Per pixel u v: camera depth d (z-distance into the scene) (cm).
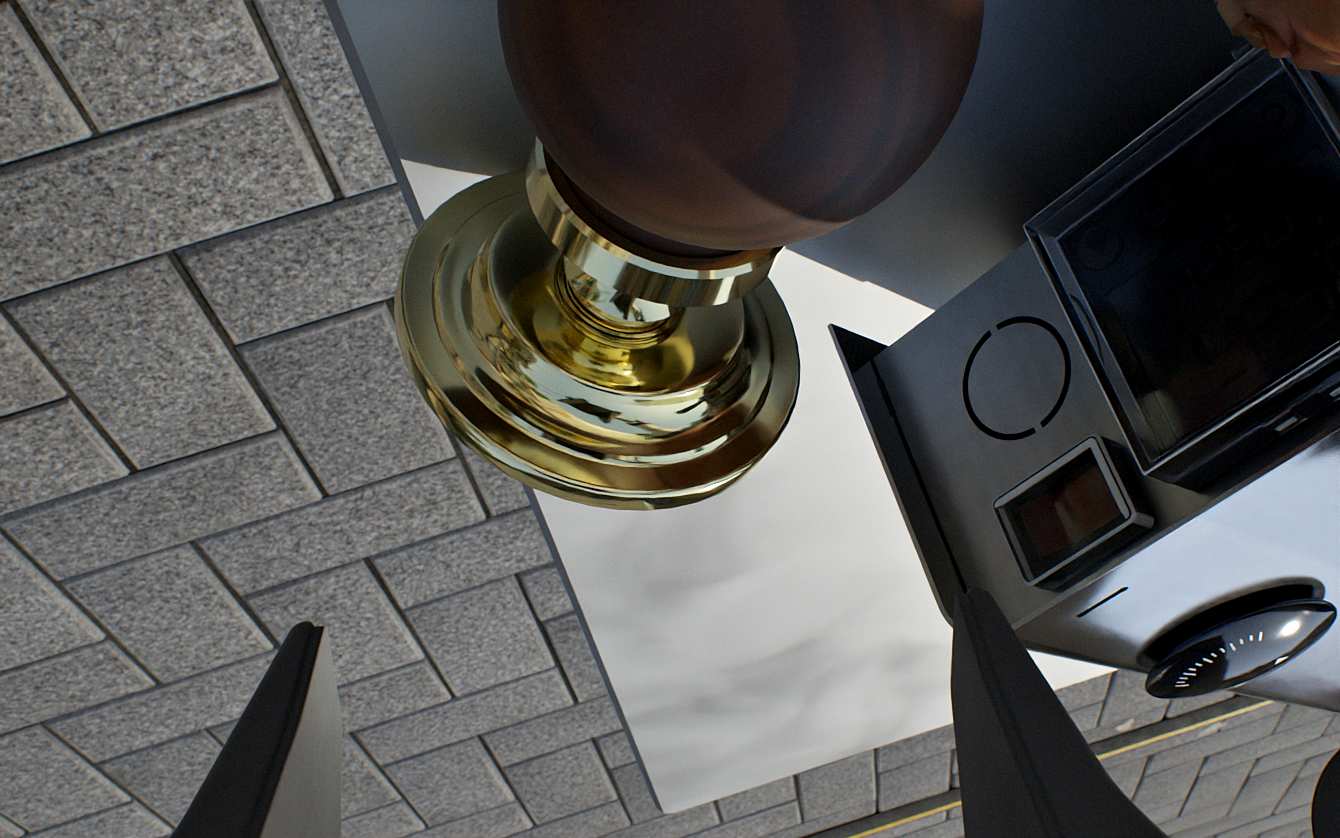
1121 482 26.7
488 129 26.3
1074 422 28.2
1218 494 26.3
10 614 134.3
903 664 50.4
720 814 227.8
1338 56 21.0
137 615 140.1
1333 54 21.0
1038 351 29.0
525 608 159.4
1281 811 319.9
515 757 189.3
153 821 175.6
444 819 198.6
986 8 27.2
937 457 30.0
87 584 134.0
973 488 29.3
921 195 31.0
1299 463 24.9
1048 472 27.5
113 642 143.6
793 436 37.1
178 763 165.6
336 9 23.5
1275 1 21.3
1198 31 29.3
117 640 143.5
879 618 47.0
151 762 163.7
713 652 45.7
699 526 39.3
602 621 42.1
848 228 31.2
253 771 13.5
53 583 133.3
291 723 14.0
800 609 44.9
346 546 140.5
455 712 174.4
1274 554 27.7
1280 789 304.9
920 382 30.6
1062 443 28.3
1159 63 29.7
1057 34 28.3
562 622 163.9
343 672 159.5
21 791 161.1
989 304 29.9
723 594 42.8
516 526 145.7
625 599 41.4
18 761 155.8
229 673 153.1
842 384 35.8
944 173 30.6
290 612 147.1
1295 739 278.9
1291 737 277.1
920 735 222.7
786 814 234.3
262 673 154.9
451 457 134.0
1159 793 282.8
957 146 30.0
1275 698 34.9
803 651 47.4
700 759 52.2
